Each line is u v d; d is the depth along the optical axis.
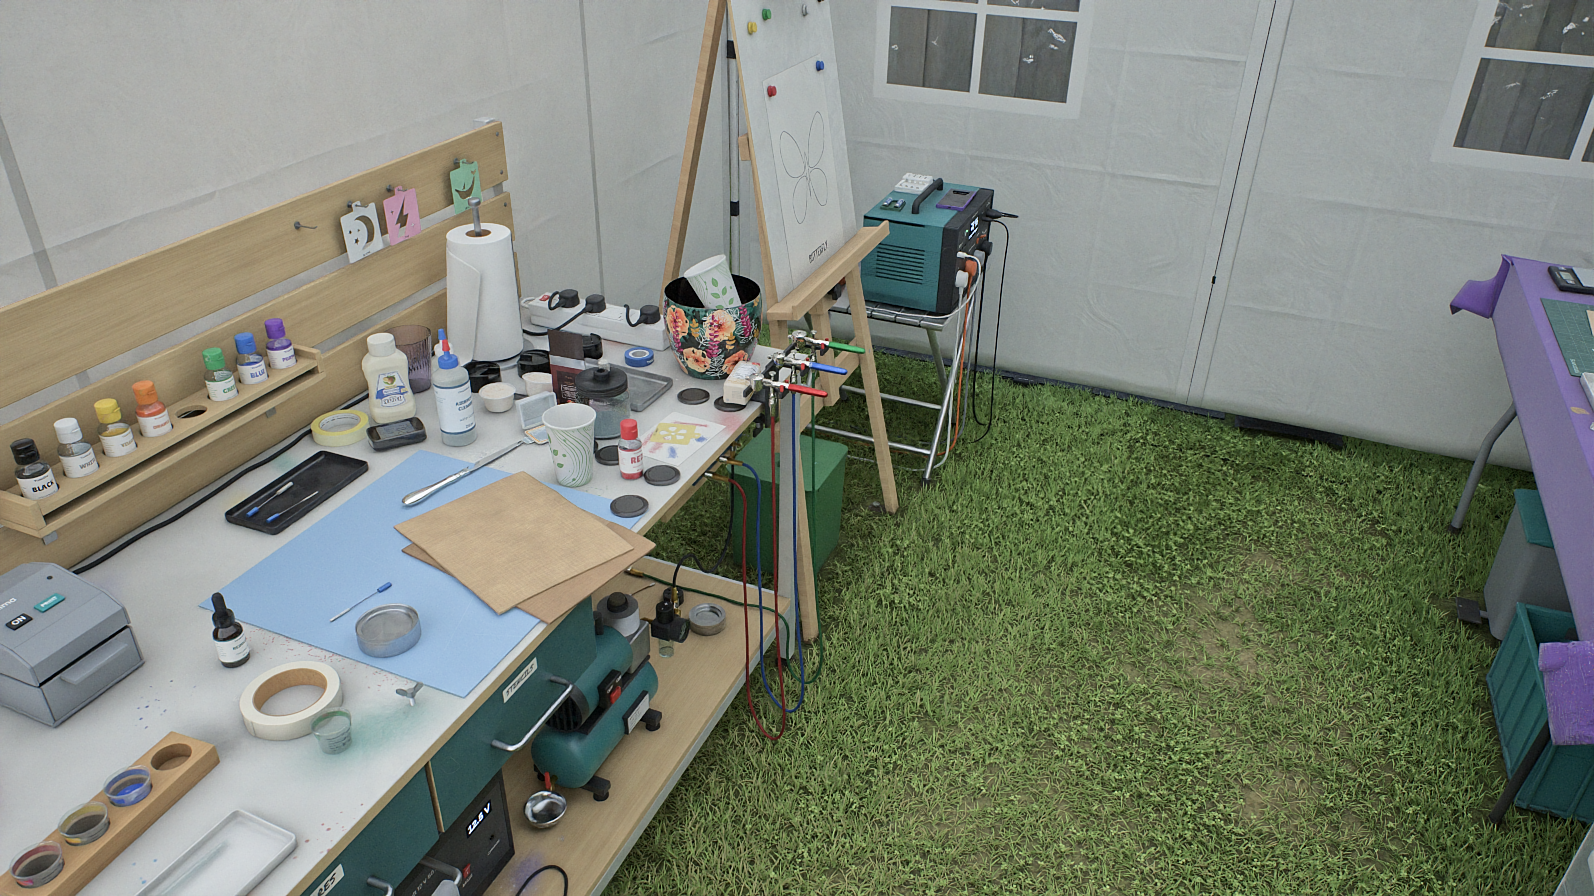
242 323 1.685
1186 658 2.539
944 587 2.741
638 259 3.191
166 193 1.759
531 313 2.206
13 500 1.361
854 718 2.355
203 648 1.376
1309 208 3.007
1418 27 2.723
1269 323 3.188
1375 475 3.232
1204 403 3.371
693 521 2.957
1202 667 2.519
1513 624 2.402
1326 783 2.229
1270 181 3.013
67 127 1.592
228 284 1.646
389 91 2.155
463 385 1.762
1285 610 2.697
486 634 1.405
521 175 2.599
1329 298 3.094
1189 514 3.026
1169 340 3.327
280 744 1.242
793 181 2.292
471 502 1.650
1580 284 2.517
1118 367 3.429
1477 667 2.537
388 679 1.335
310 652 1.374
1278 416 3.304
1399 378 3.117
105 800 1.137
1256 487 3.163
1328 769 2.246
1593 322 2.360
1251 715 2.383
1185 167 3.084
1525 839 2.096
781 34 2.204
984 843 2.068
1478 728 2.369
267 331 1.685
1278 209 3.038
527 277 2.707
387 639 1.366
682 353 1.992
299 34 1.930
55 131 1.577
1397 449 3.372
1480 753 2.290
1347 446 3.355
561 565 1.517
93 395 1.484
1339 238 3.013
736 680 2.178
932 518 3.004
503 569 1.504
